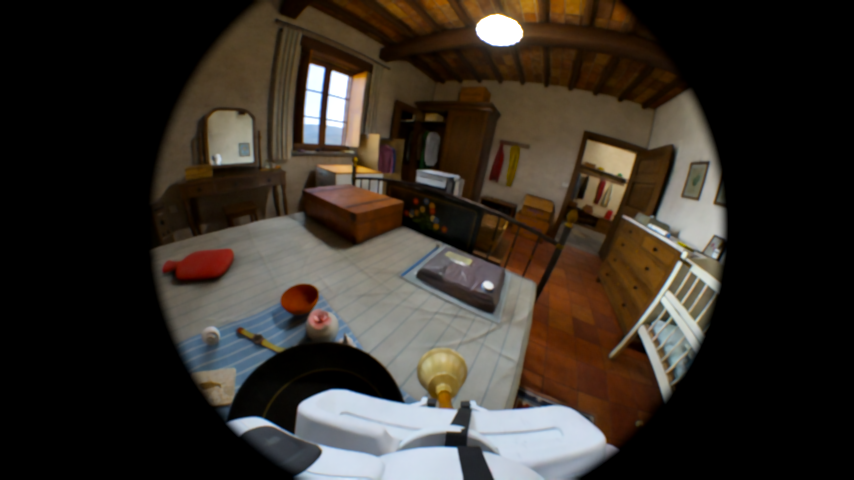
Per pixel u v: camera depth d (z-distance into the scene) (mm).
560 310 1454
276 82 1377
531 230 874
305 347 314
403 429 80
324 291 584
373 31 1863
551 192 3110
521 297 735
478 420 93
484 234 1245
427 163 3863
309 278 618
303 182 2209
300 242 828
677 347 483
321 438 55
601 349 1031
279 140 1676
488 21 949
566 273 2118
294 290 499
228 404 175
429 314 589
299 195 2217
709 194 780
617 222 2499
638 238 1335
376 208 967
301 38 1388
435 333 521
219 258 492
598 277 1979
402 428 81
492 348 490
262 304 449
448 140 3325
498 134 3357
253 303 437
